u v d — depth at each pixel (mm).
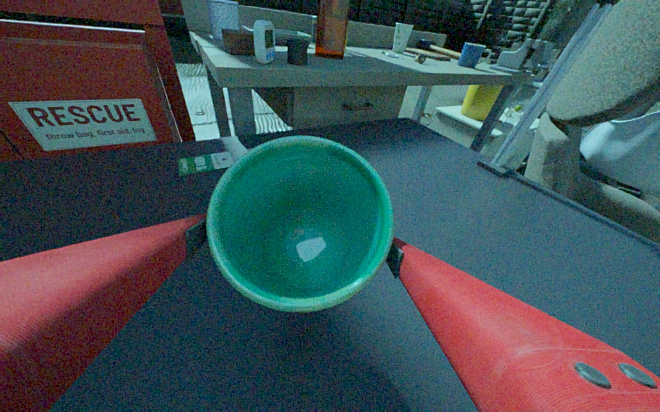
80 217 279
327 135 553
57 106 548
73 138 597
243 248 120
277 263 169
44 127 559
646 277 317
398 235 322
